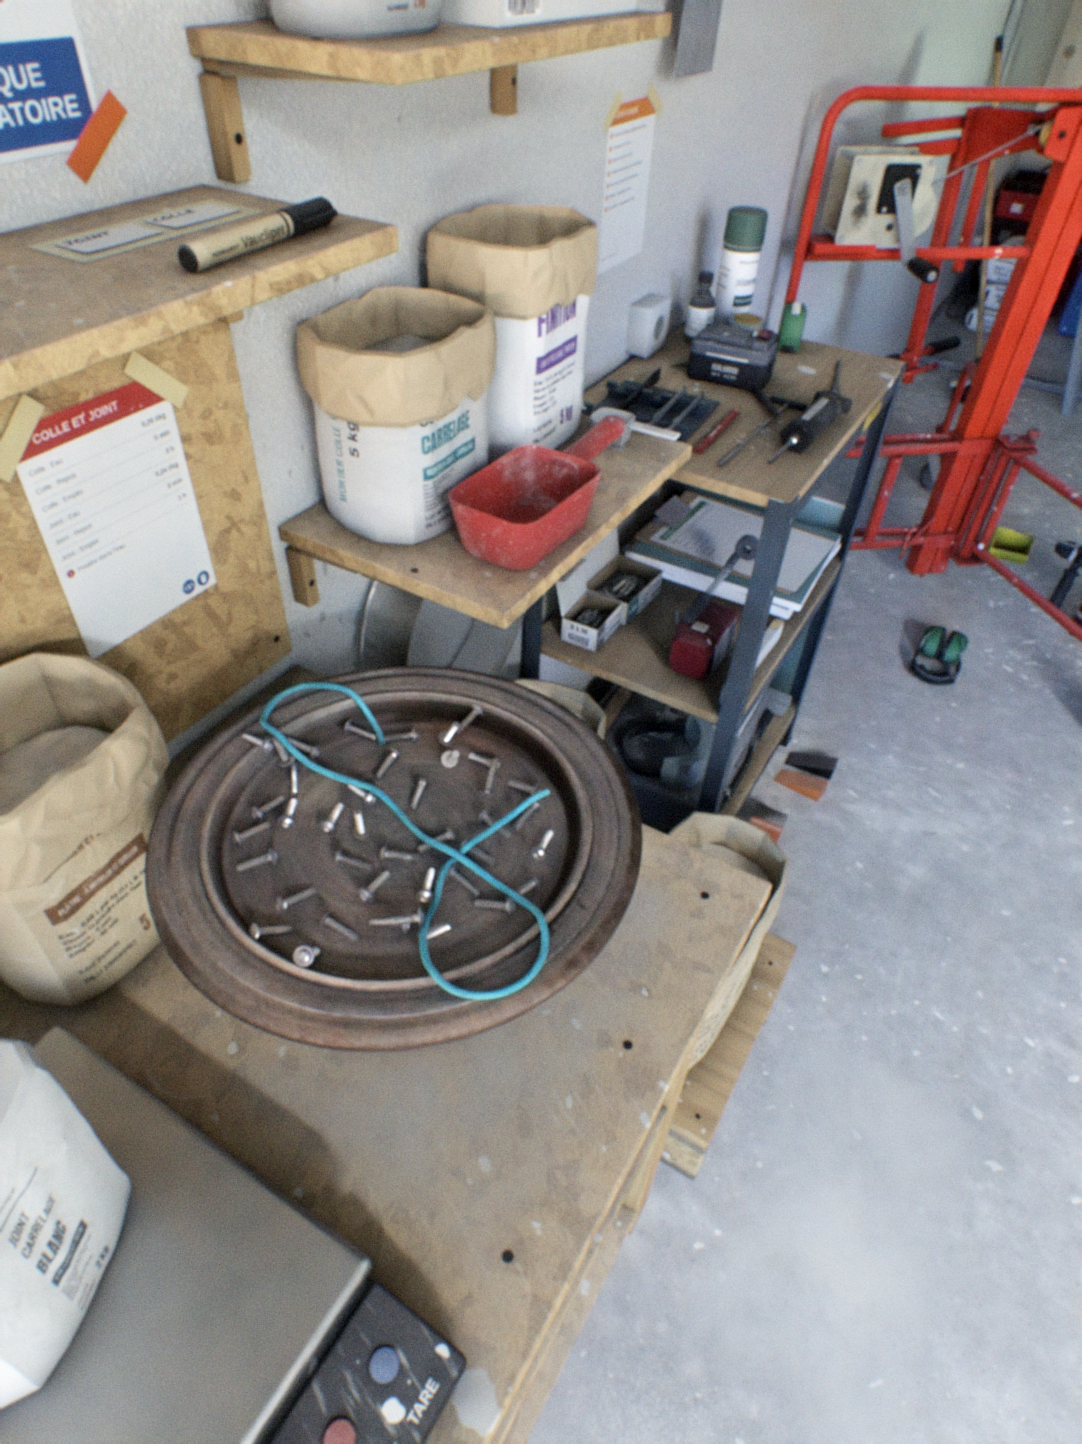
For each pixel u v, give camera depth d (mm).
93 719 741
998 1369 1241
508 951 581
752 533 1743
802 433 1254
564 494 979
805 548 1709
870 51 2043
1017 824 1986
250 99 736
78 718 743
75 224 627
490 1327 578
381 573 904
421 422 837
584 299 1015
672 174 1431
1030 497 3107
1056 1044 1602
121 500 757
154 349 732
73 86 614
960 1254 1346
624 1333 1258
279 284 580
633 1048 721
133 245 593
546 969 574
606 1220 959
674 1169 1419
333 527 951
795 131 1826
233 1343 516
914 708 2264
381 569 900
